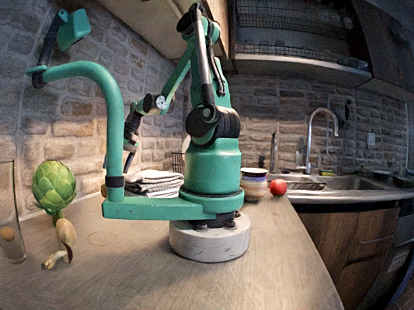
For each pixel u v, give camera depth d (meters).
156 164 1.034
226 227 0.306
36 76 0.234
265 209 0.539
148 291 0.199
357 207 0.677
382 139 1.079
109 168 0.263
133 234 0.353
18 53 0.221
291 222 0.438
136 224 0.401
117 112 0.260
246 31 1.238
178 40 0.807
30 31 0.230
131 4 0.490
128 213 0.265
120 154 0.269
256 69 1.148
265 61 1.001
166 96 0.448
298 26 1.152
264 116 1.272
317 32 1.124
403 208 0.561
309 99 1.202
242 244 0.300
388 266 0.571
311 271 0.235
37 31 0.256
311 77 1.136
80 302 0.141
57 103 0.398
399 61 0.727
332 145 1.186
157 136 1.026
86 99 0.515
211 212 0.290
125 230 0.365
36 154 0.342
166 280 0.228
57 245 0.244
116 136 0.262
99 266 0.228
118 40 0.612
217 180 0.296
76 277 0.185
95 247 0.277
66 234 0.241
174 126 1.257
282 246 0.326
